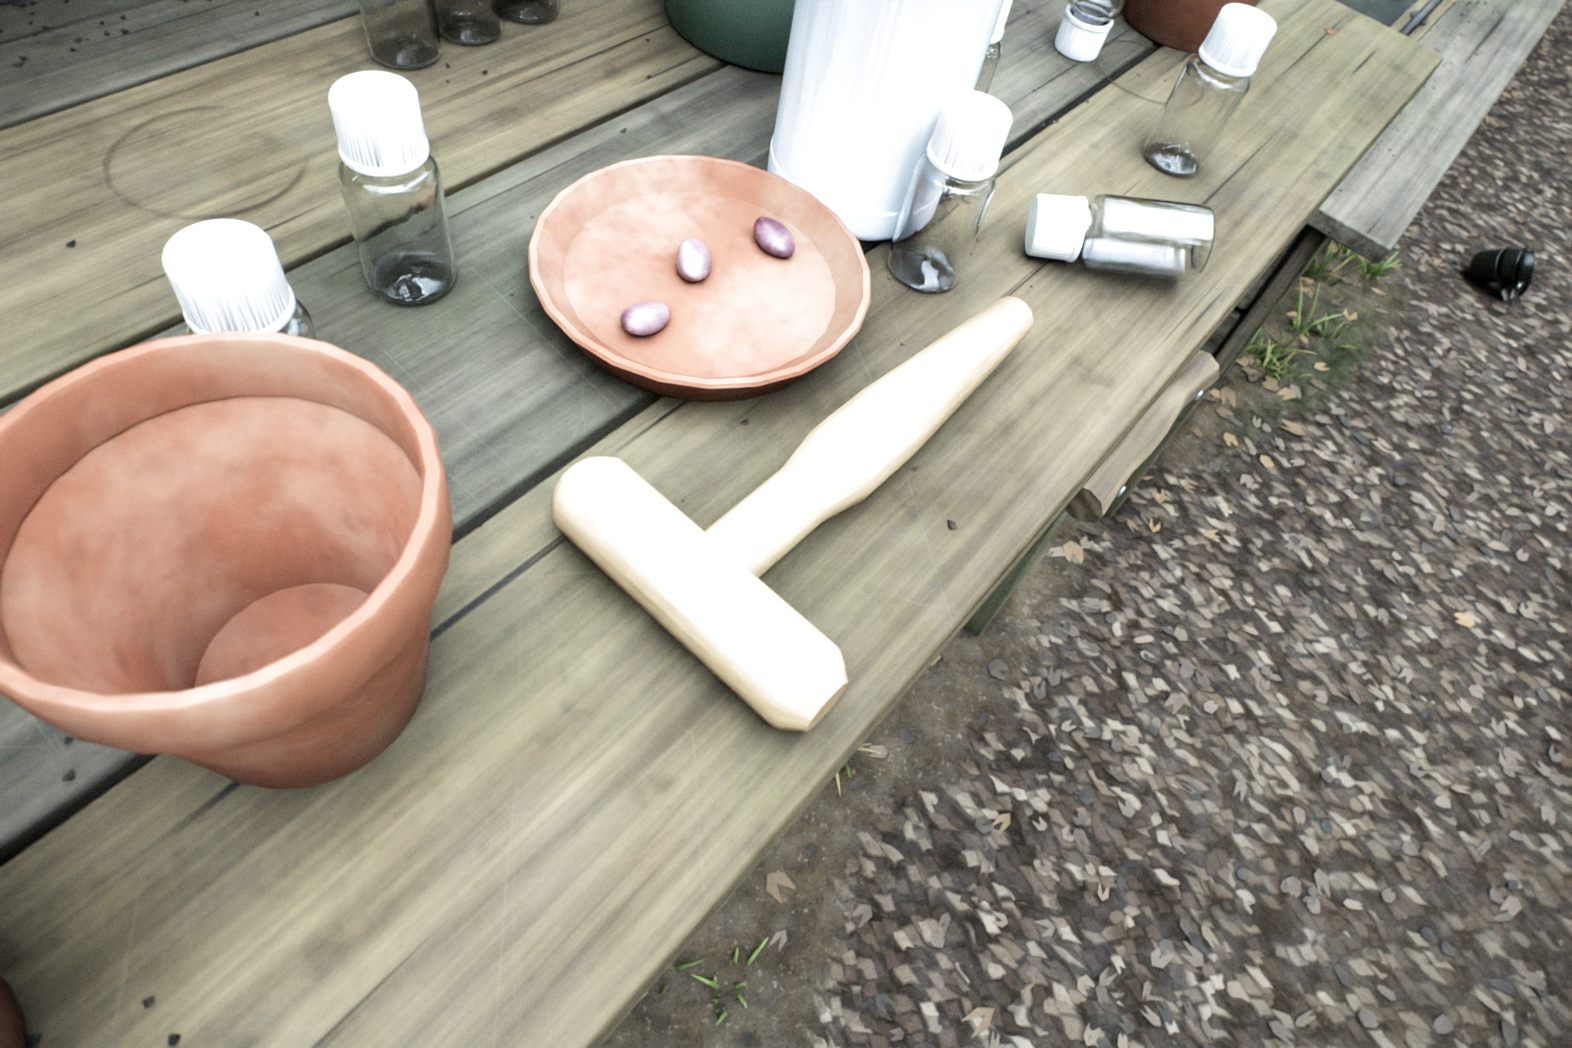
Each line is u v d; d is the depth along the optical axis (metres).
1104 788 1.232
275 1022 0.231
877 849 1.139
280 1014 0.232
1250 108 0.583
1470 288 2.066
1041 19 0.608
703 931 1.054
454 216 0.410
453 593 0.306
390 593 0.198
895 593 0.333
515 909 0.254
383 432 0.244
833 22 0.366
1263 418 1.704
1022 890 1.137
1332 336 1.879
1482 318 2.006
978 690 1.287
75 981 0.229
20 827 0.247
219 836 0.253
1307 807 1.263
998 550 0.351
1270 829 1.236
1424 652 1.449
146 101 0.422
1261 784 1.272
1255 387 1.751
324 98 0.443
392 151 0.321
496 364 0.364
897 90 0.377
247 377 0.239
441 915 0.251
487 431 0.345
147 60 0.439
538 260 0.372
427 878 0.255
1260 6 0.675
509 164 0.441
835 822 1.150
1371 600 1.493
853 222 0.430
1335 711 1.359
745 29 0.493
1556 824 1.309
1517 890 1.242
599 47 0.505
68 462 0.223
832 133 0.399
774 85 0.510
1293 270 1.087
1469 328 1.977
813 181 0.421
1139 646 1.372
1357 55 0.654
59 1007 0.226
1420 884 1.224
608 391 0.365
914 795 1.186
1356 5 1.265
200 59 0.448
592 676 0.297
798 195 0.424
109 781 0.260
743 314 0.386
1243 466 1.622
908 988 1.053
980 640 1.334
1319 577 1.503
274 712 0.191
